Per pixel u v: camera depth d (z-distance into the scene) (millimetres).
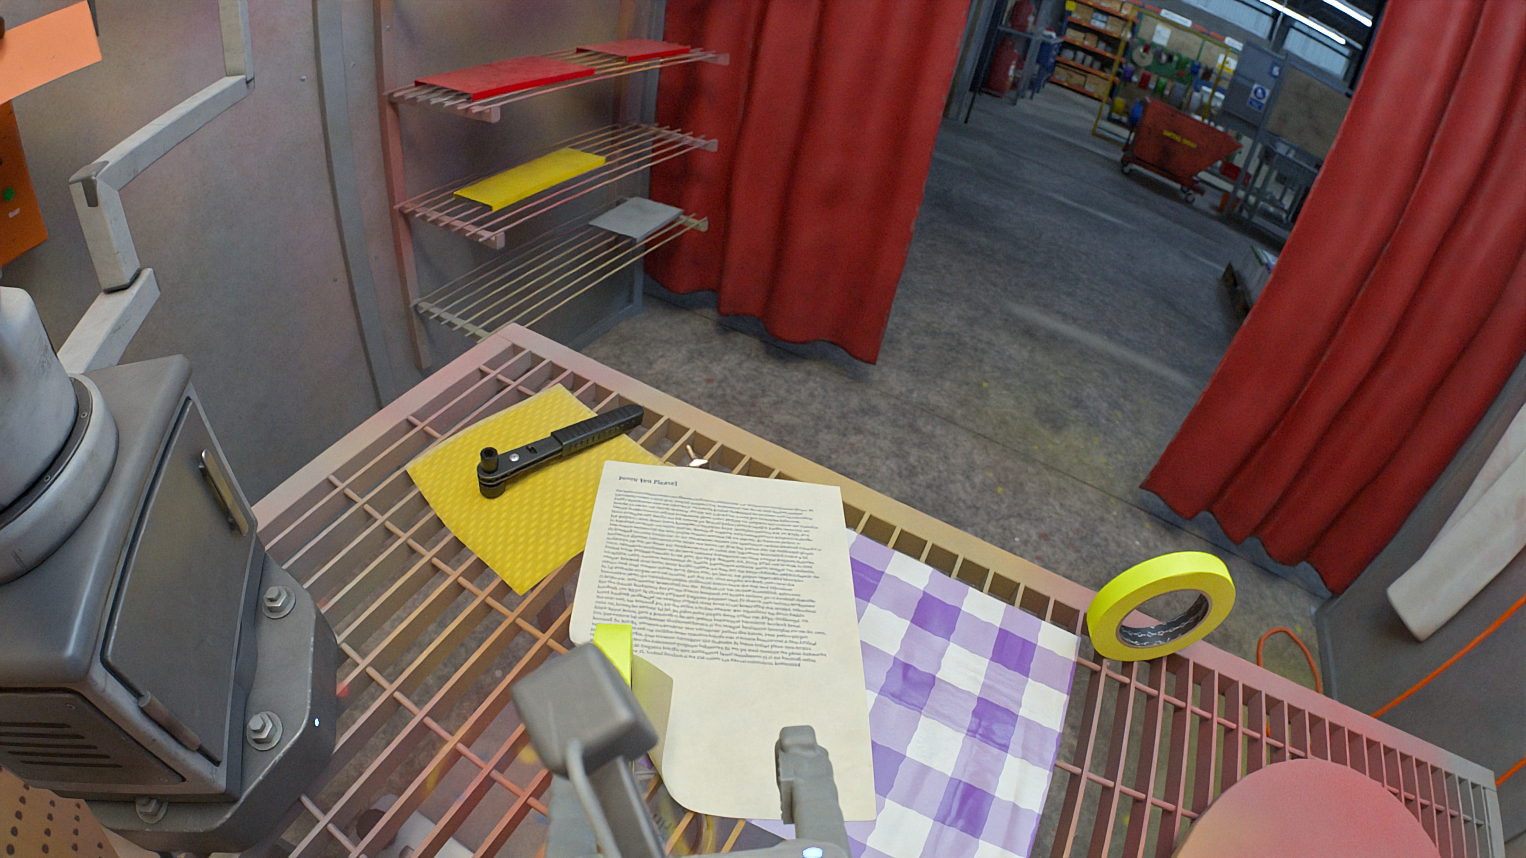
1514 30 619
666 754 382
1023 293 2982
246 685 300
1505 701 736
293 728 297
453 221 1141
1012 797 386
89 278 646
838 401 2108
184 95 680
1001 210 3873
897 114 1583
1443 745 873
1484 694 811
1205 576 406
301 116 906
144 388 248
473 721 374
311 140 950
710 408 1985
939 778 393
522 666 412
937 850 354
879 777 390
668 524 527
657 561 498
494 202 1175
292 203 974
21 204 453
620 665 301
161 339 816
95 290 664
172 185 731
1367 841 312
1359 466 1354
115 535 191
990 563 550
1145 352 2784
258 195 898
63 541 172
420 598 1334
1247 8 8304
